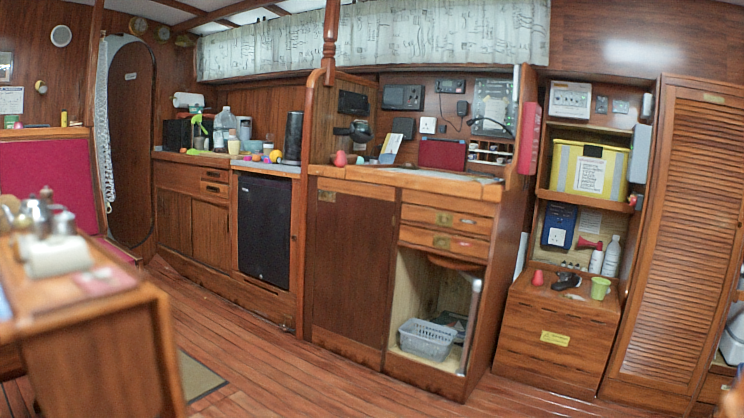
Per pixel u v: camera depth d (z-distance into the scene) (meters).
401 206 1.582
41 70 1.844
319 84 1.790
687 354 1.294
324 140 1.902
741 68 1.061
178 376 0.802
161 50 2.561
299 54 2.216
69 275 0.718
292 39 2.215
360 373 1.737
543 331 1.613
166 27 2.500
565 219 1.952
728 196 1.150
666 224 1.317
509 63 1.634
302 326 1.981
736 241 1.143
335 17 1.741
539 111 1.556
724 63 1.103
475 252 1.426
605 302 1.539
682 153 1.246
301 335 1.990
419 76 2.073
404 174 1.535
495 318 1.707
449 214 1.464
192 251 2.586
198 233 2.509
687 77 1.175
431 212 1.505
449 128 2.024
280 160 2.012
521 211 1.779
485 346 1.644
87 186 1.930
